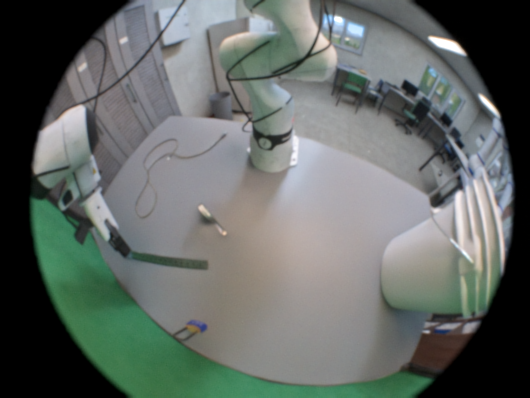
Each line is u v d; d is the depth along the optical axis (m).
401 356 0.145
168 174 0.459
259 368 0.198
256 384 0.152
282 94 0.280
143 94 0.538
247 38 0.156
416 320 0.211
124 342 0.079
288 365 0.204
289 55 0.170
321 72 0.193
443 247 0.130
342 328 0.252
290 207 0.412
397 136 2.084
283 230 0.380
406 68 1.546
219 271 0.323
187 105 1.404
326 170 0.483
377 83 2.293
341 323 0.260
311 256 0.349
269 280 0.319
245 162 0.486
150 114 0.680
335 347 0.225
